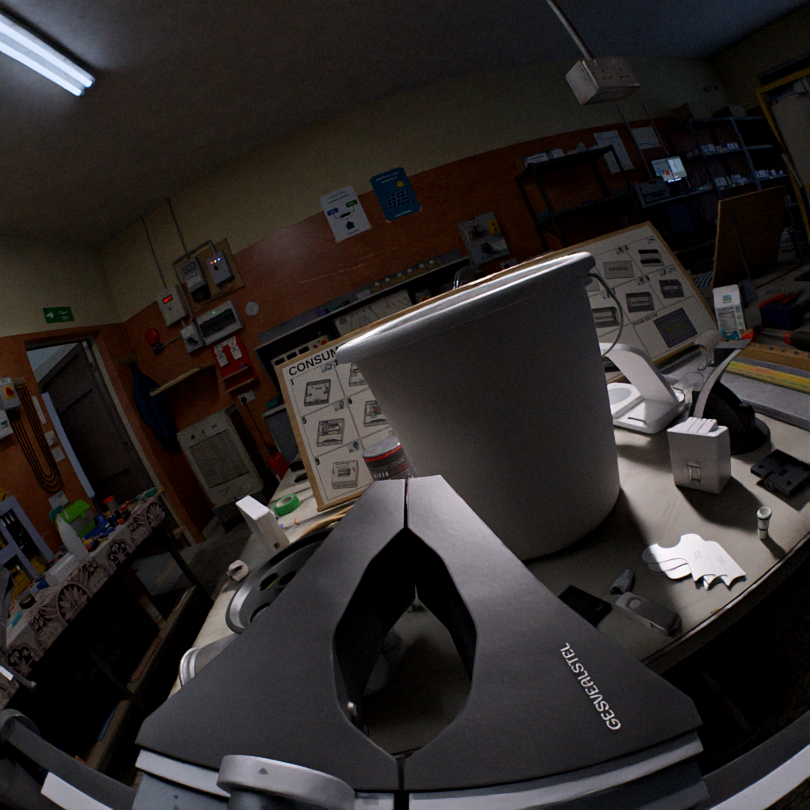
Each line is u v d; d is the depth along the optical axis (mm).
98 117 1395
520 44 2390
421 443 387
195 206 2924
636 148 3004
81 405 2916
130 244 2936
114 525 1643
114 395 2838
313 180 2961
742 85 2562
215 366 3235
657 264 779
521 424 339
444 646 335
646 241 798
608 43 2466
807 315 566
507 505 372
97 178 1934
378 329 530
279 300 3158
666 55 2708
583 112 2914
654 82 2824
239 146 2662
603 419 376
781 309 562
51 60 739
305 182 2960
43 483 1689
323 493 751
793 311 541
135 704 1072
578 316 340
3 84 663
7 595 224
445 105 2870
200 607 2088
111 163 1889
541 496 363
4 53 514
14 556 1192
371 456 617
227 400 3303
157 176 2416
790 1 927
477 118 2909
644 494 411
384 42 1991
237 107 2113
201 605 2109
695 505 348
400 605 91
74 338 2473
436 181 3024
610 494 396
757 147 2627
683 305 745
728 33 1967
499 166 3017
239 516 3454
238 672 53
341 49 1925
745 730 428
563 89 2855
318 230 3058
